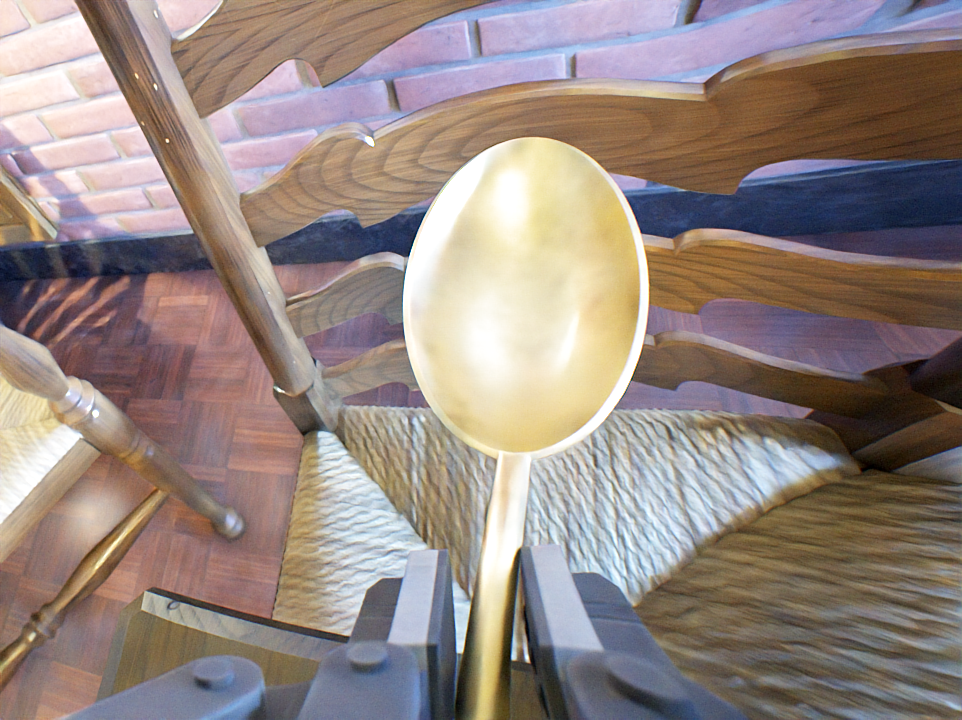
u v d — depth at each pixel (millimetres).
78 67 944
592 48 709
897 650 348
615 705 62
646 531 393
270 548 947
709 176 289
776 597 363
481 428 130
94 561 790
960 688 342
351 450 522
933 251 816
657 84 272
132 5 291
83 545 1087
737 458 395
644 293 123
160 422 1159
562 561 94
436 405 132
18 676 999
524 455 118
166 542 1025
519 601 407
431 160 338
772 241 308
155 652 191
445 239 161
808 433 392
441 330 150
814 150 269
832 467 385
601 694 63
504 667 93
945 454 355
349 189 361
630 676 63
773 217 838
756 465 391
